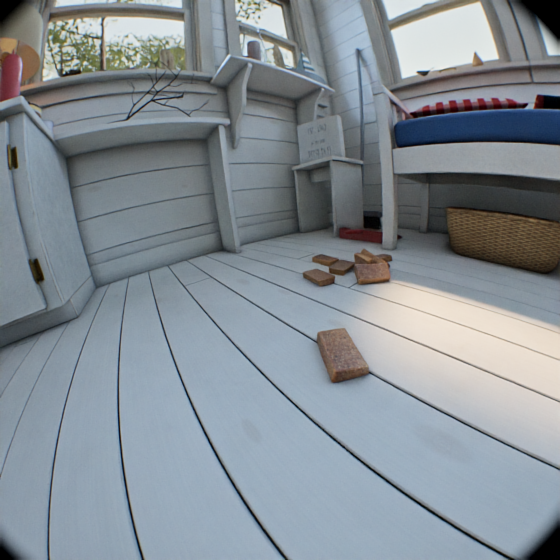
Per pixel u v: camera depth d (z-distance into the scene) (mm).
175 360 265
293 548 68
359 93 902
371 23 622
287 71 678
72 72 346
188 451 141
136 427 160
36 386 189
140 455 132
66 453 113
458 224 495
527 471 51
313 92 872
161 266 832
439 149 415
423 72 605
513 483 51
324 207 1244
